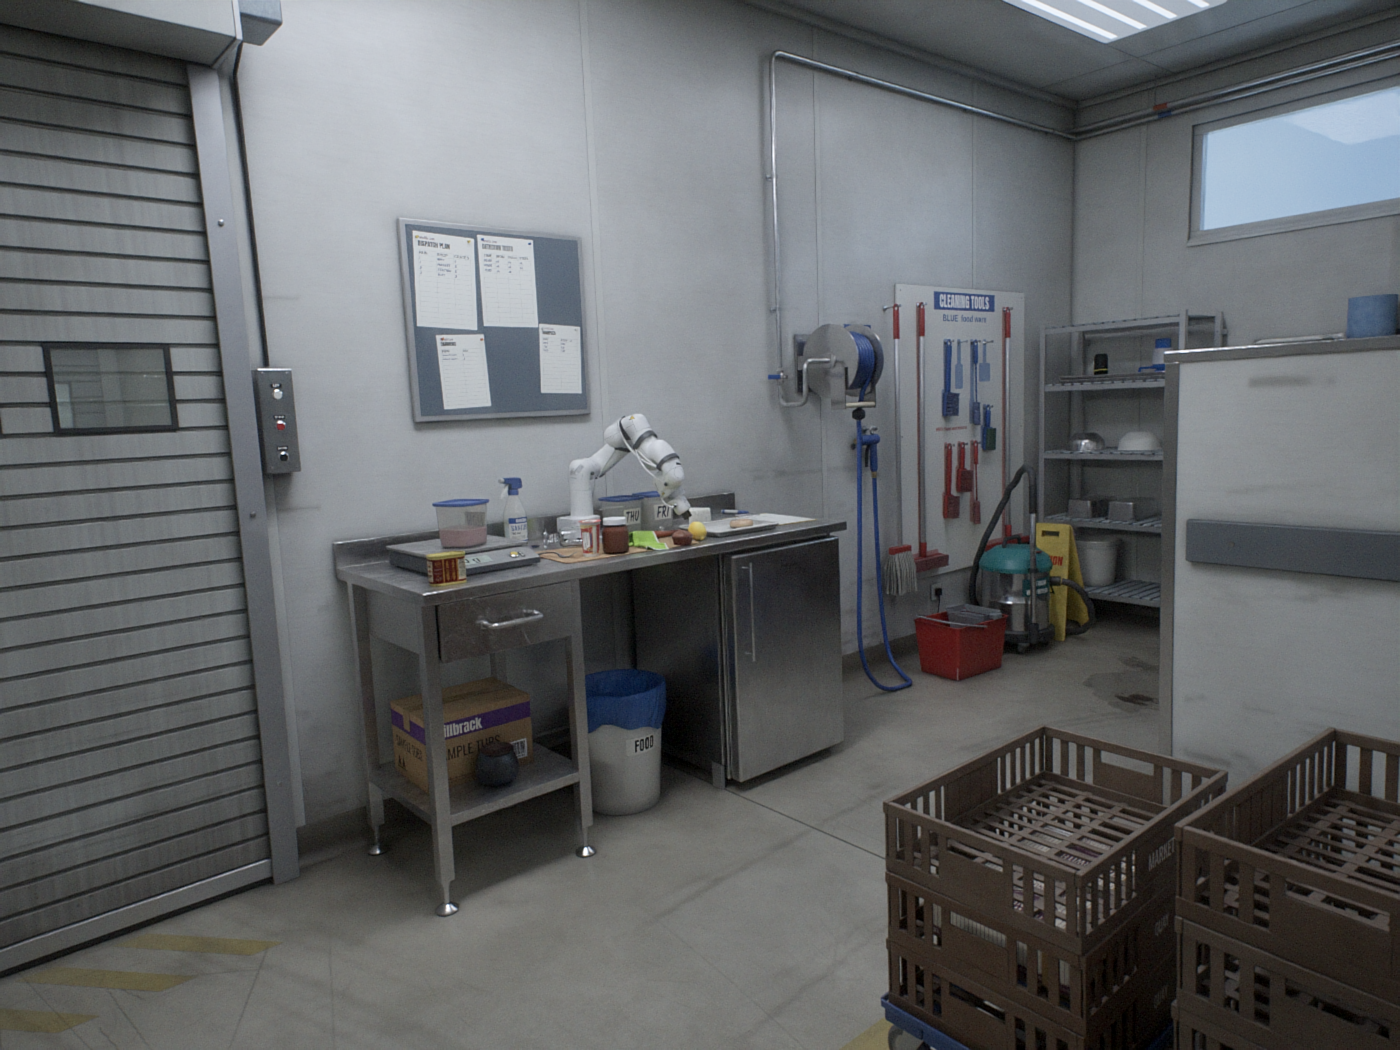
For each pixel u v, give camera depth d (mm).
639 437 3153
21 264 2332
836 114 4250
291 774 2879
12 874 2407
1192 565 2677
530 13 3232
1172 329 5283
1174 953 1797
